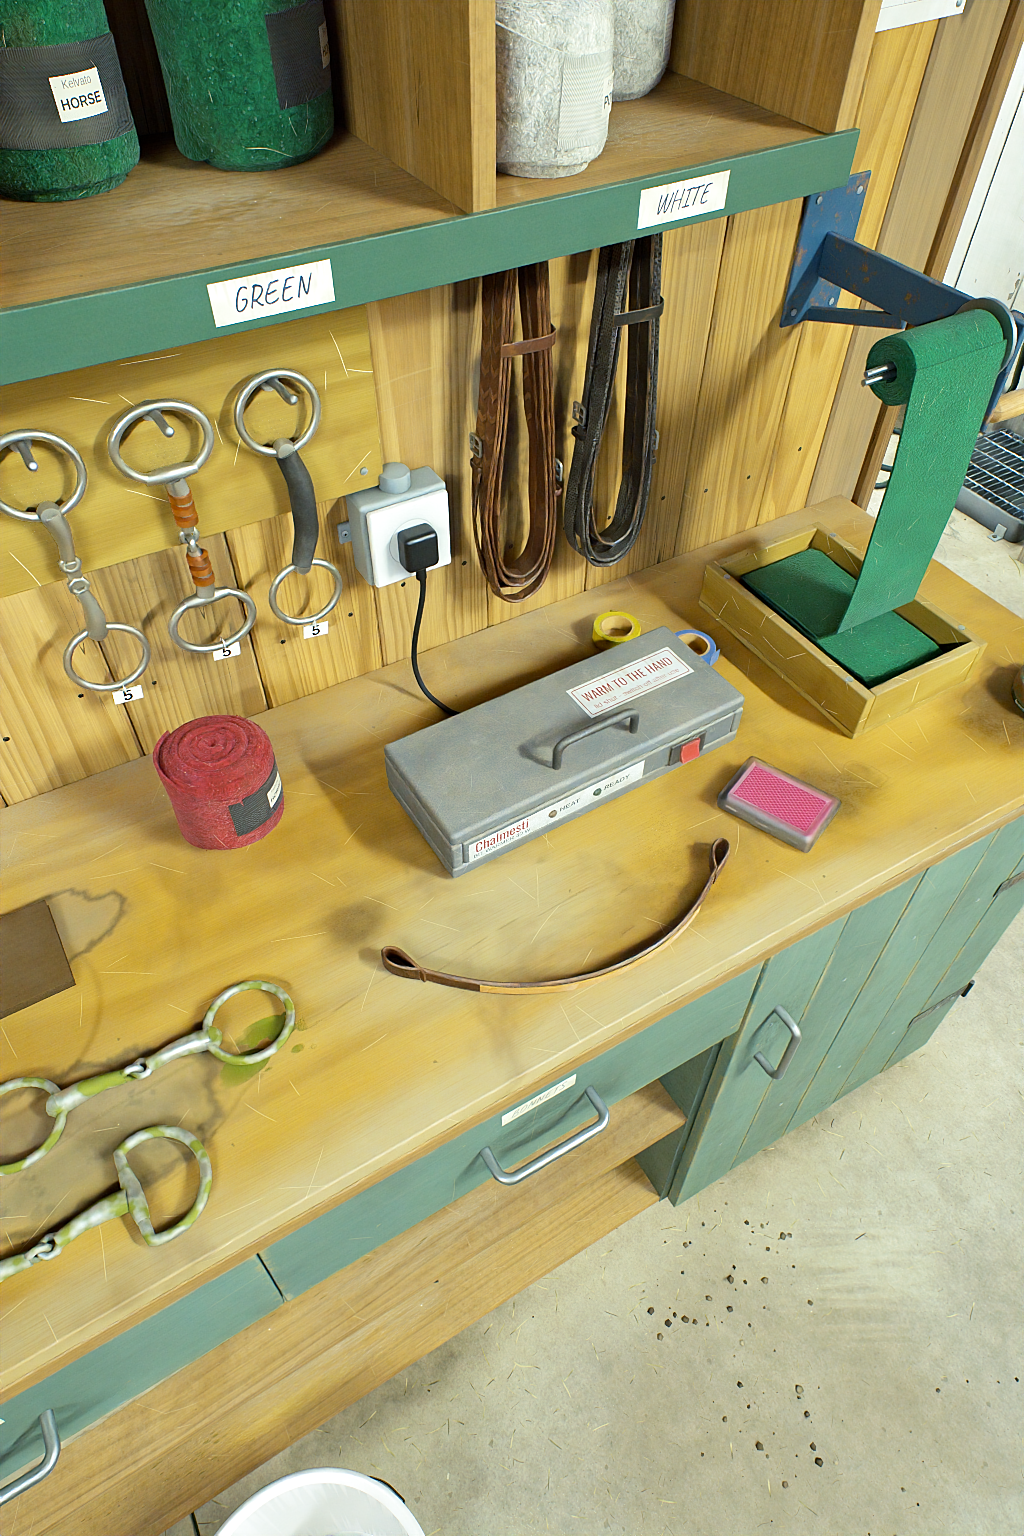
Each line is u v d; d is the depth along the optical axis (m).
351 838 0.954
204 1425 1.025
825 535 1.193
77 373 0.734
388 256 0.563
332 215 0.584
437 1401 1.380
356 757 1.025
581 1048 0.823
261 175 0.627
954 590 1.215
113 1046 0.809
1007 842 1.082
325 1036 0.815
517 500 1.063
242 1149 0.754
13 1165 0.736
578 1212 1.430
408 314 0.859
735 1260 1.501
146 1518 1.201
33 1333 0.673
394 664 1.121
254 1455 1.241
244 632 0.944
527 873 0.927
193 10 0.561
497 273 0.833
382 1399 1.381
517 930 0.884
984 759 1.027
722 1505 1.307
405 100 0.601
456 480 1.003
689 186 0.635
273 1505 1.117
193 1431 1.020
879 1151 1.612
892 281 0.987
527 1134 0.900
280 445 0.834
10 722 0.921
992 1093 1.679
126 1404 1.022
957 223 1.114
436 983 0.848
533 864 0.934
